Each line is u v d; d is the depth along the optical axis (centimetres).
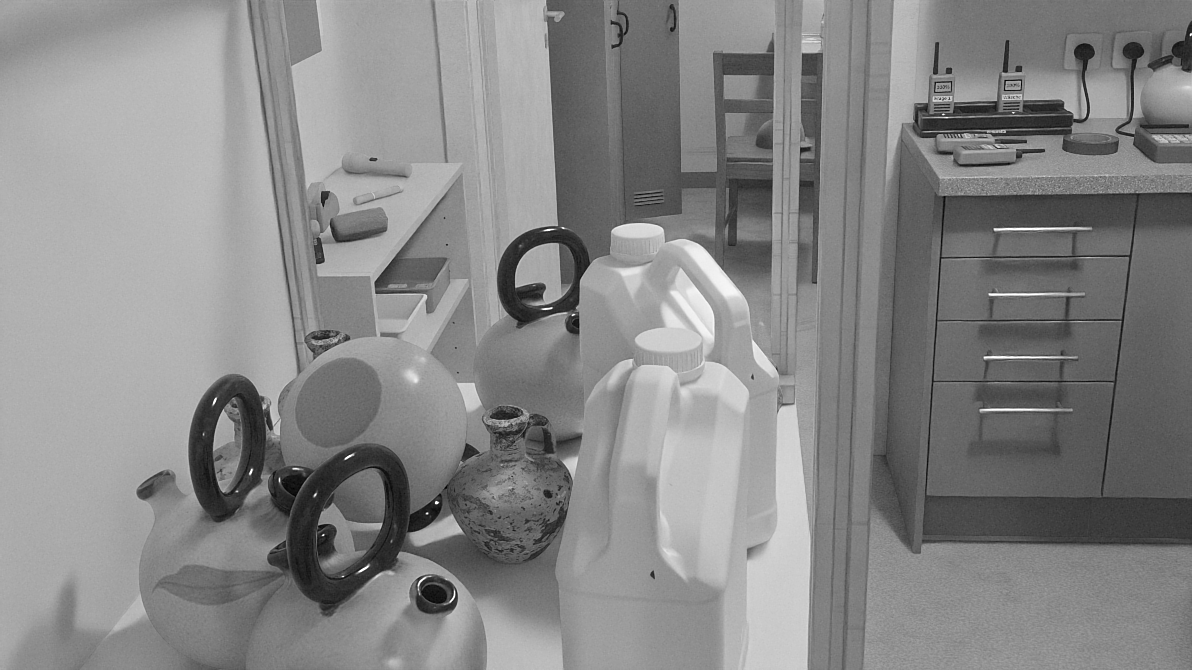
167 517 103.3
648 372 85.5
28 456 98.6
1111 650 247.9
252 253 144.2
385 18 303.2
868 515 66.9
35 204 99.5
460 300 277.6
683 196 588.7
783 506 127.4
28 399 98.6
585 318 119.5
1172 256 254.1
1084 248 255.2
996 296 256.2
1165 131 260.7
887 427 327.3
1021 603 264.4
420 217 238.3
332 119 275.0
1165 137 255.5
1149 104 273.5
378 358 113.8
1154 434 268.5
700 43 577.6
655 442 81.3
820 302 63.0
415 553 121.7
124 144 114.0
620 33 463.2
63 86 103.6
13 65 96.5
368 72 303.2
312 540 84.5
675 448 88.2
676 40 507.1
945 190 249.7
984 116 279.4
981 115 279.6
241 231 141.0
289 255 154.1
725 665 86.2
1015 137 279.4
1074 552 282.4
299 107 253.4
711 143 594.1
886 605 265.8
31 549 99.0
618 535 81.3
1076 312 260.3
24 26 97.9
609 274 116.7
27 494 98.5
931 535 289.6
